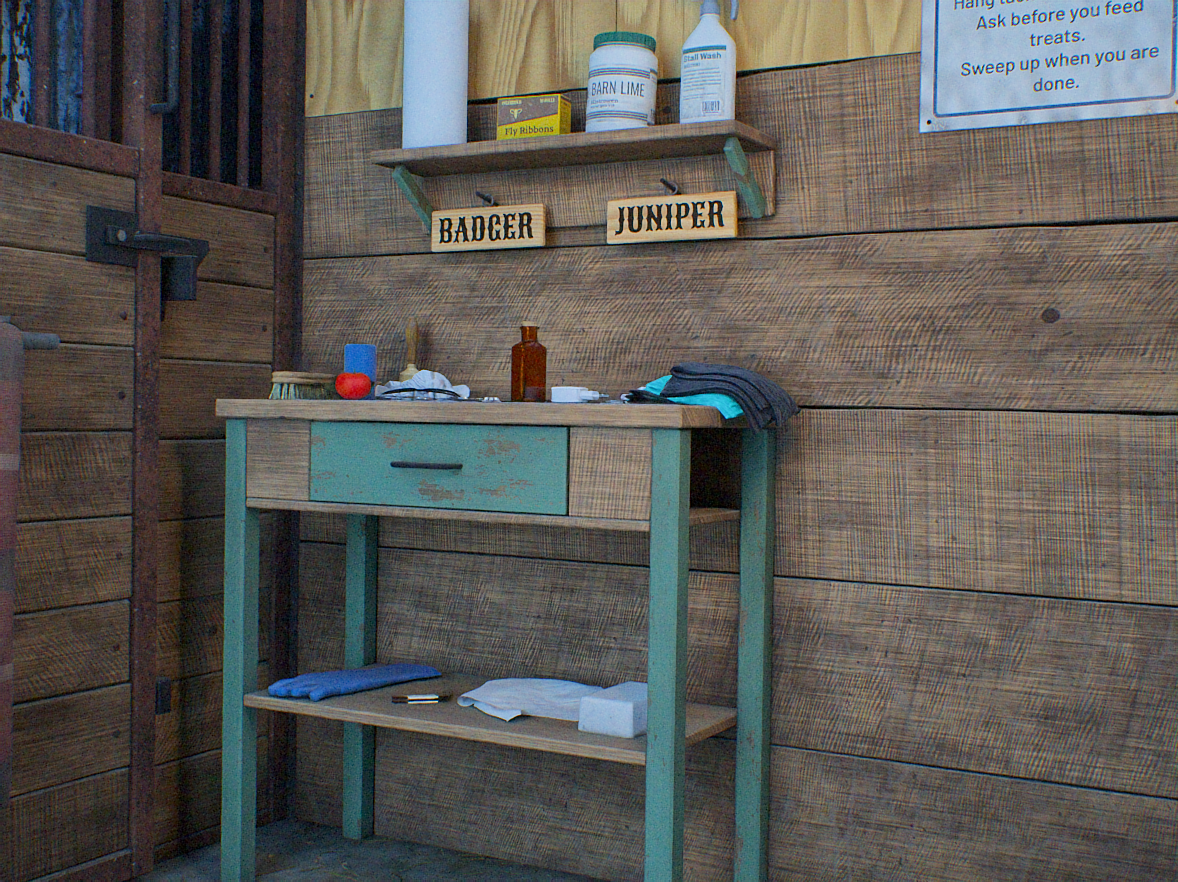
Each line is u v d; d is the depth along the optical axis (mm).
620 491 2130
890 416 2321
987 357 2245
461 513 2268
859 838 2352
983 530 2250
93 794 2387
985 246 2245
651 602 2101
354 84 2840
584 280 2592
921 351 2295
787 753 2411
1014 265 2224
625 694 2269
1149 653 2134
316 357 2892
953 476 2272
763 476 2375
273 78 2872
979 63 2244
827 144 2370
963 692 2268
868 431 2338
